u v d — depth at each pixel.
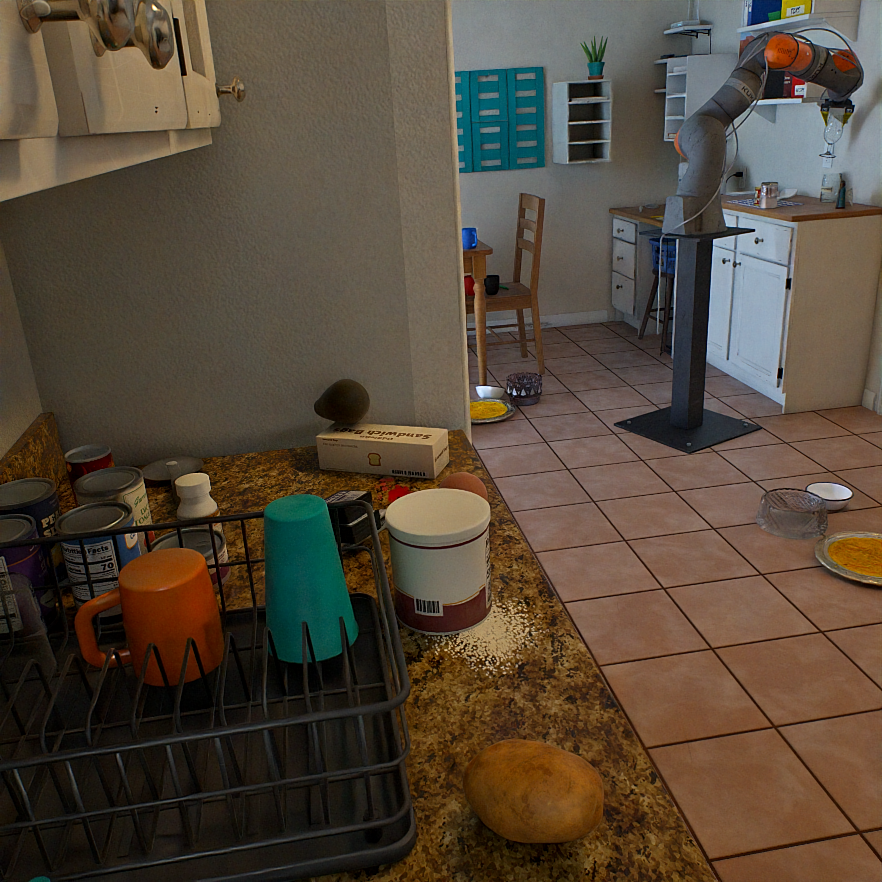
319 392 1.326
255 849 0.593
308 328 1.288
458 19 4.967
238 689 0.763
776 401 4.083
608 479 3.356
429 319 1.314
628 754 0.664
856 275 3.741
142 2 0.397
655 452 3.585
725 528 2.920
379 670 0.776
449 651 0.805
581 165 5.380
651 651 2.293
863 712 2.025
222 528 1.079
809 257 3.675
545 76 5.157
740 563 2.697
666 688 2.146
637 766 0.652
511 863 0.575
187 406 1.300
